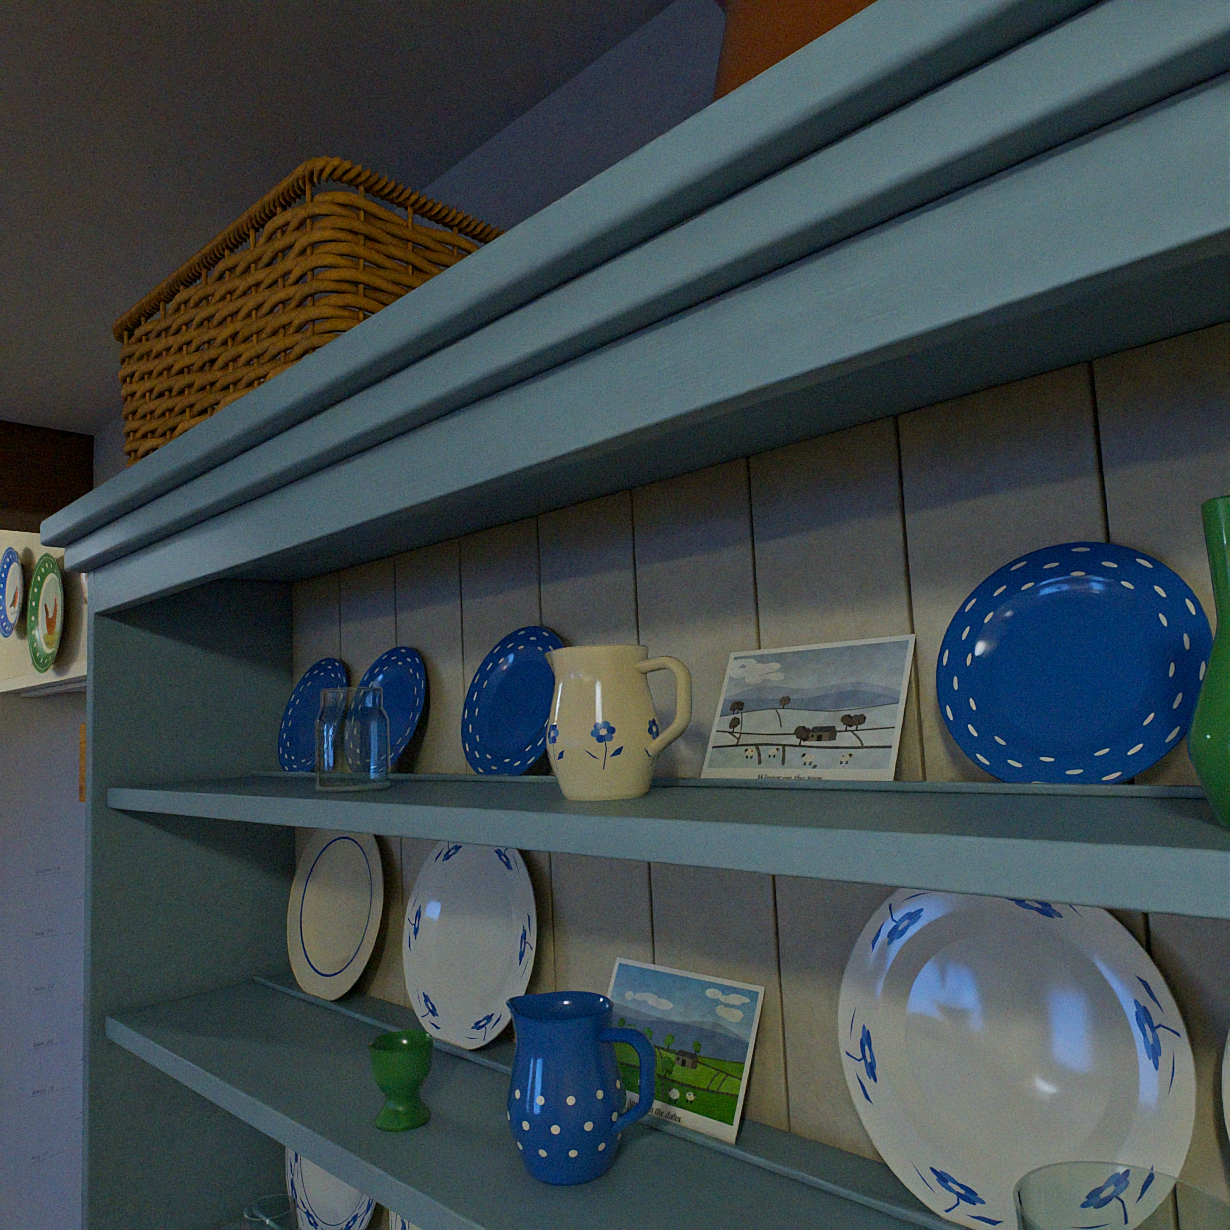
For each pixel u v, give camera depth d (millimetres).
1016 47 318
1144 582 500
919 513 605
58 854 2357
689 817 462
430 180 1046
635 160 415
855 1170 595
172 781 1080
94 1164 985
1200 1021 485
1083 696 508
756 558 694
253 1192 1096
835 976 634
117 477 880
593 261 457
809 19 444
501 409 540
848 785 569
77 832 2392
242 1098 769
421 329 531
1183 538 499
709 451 688
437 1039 862
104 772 1030
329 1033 912
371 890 1007
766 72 367
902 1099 563
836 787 575
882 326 371
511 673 873
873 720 593
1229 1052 456
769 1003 670
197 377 827
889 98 345
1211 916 298
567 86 894
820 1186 572
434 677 977
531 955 810
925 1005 572
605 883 790
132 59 839
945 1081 553
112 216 1087
